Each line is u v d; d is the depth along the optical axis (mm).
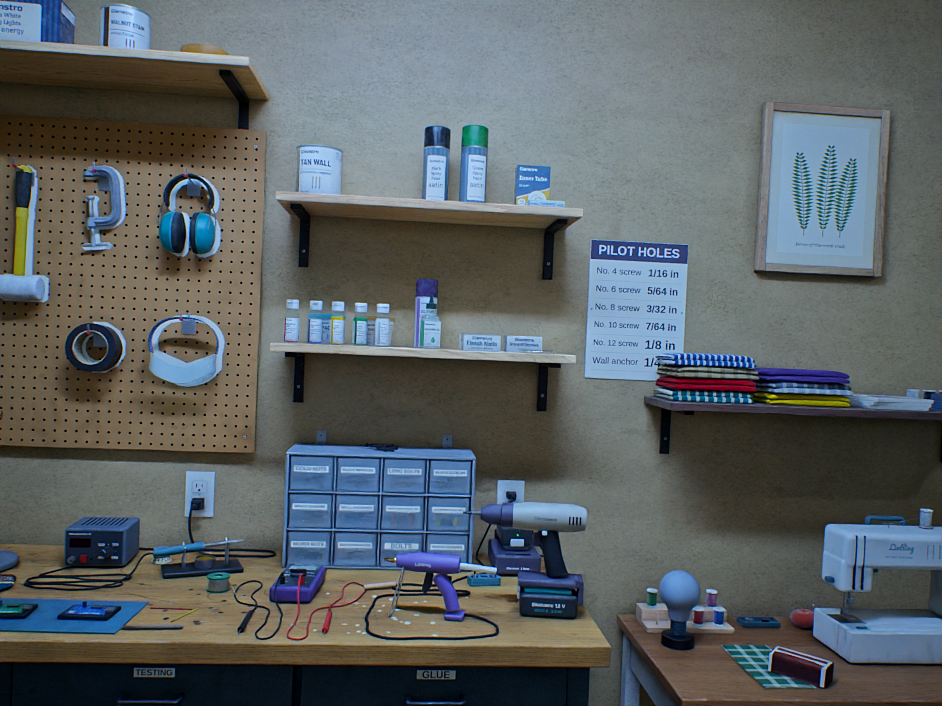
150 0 1977
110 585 1667
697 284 2110
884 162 2118
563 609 1589
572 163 2075
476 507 2076
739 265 2119
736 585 2140
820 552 2157
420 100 2038
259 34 2000
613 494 2106
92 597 1600
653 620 2015
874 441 2162
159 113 1985
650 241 2097
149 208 1966
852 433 2156
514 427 2079
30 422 1955
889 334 2158
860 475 2161
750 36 2106
